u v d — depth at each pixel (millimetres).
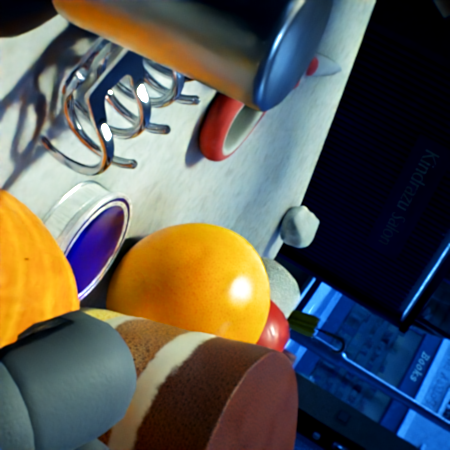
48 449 54
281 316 360
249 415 204
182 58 80
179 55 80
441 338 4421
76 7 84
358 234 3161
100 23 84
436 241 2920
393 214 2964
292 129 452
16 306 131
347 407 4202
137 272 275
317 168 3067
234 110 292
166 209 319
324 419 4133
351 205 3081
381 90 2645
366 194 2994
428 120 2591
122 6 80
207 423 184
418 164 2733
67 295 155
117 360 58
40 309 141
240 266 276
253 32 74
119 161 186
